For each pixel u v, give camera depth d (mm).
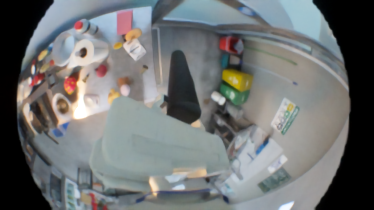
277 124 1419
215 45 1582
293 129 1076
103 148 59
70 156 1295
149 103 1670
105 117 1419
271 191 1342
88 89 476
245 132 1838
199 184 4593
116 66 506
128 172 69
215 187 4343
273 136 1523
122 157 64
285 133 1247
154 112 115
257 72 1639
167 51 1346
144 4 821
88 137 1402
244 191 2366
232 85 1826
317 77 497
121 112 85
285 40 686
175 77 197
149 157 81
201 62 1666
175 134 119
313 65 513
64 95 340
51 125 300
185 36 1315
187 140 127
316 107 598
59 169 1125
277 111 1397
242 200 2416
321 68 370
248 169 2241
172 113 156
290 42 633
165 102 154
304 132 839
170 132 115
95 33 325
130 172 67
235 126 2508
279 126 1376
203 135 157
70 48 264
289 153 1117
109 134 67
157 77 1499
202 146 140
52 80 268
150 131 97
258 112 1839
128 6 750
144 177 77
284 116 1257
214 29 1305
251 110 2013
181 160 102
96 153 59
